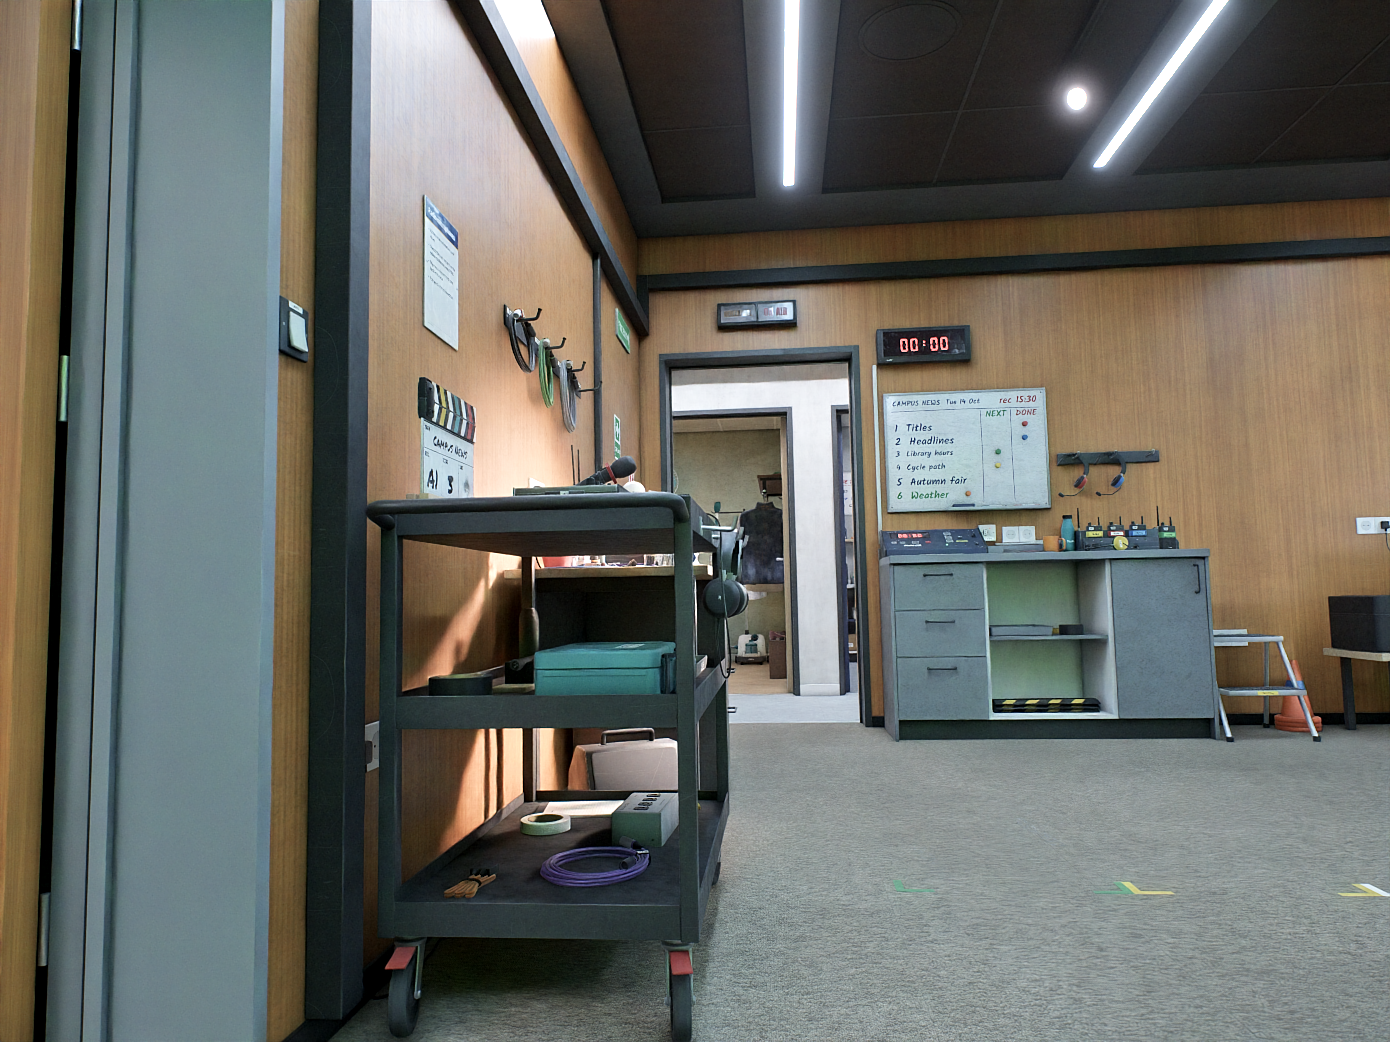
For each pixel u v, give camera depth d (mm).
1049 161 4490
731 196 4790
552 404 2957
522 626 2253
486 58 2530
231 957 1311
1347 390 4856
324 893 1463
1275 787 3274
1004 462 4976
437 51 2154
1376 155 4500
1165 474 4909
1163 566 4399
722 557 1924
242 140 1410
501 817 2207
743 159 4409
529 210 2938
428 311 2041
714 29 3396
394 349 1865
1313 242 4873
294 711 1447
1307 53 3623
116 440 1375
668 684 1611
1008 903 2110
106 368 1386
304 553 1490
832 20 3312
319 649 1495
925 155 4404
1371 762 3700
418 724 1558
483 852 1926
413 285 1973
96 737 1341
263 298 1386
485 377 2446
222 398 1380
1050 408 4993
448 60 2227
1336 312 4892
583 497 1463
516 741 2640
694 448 10483
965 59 3618
